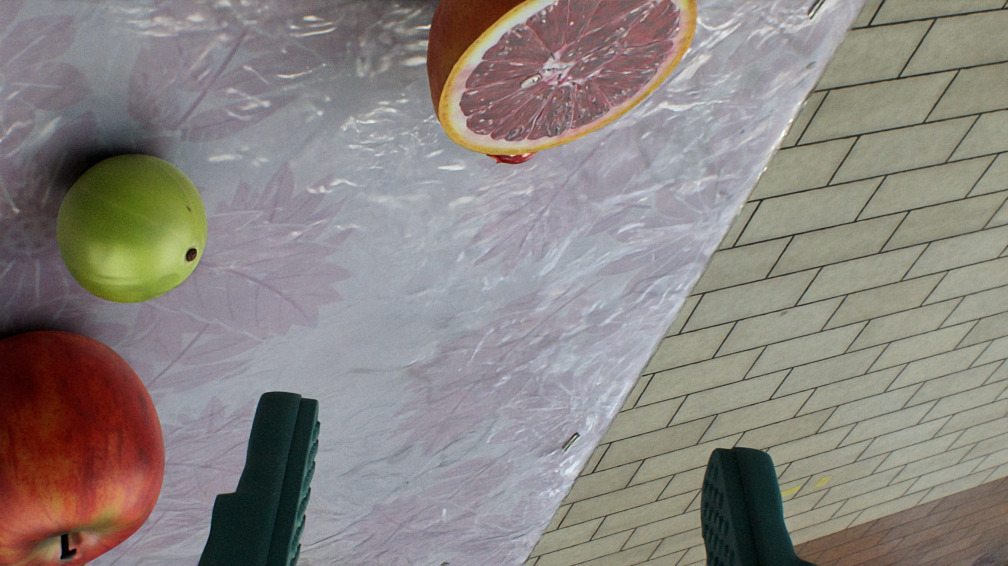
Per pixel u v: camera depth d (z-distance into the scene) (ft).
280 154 1.331
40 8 1.076
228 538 0.815
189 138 1.265
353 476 1.962
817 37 1.499
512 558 2.469
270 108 1.272
